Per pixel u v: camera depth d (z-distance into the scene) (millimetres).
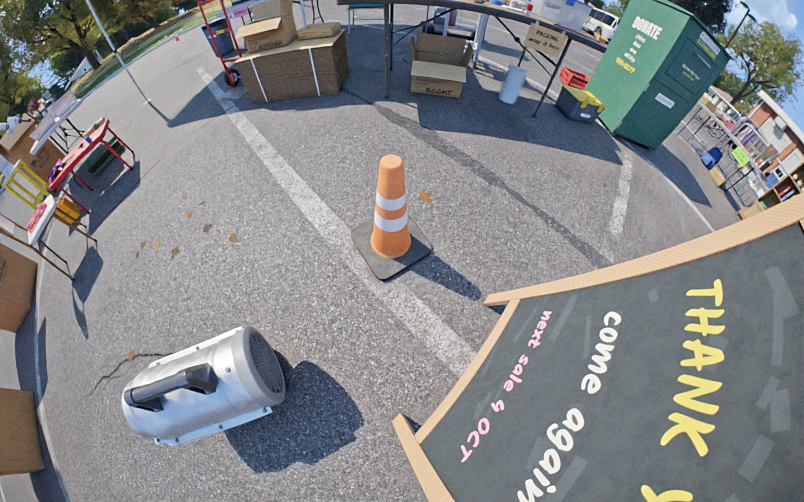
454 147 1267
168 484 363
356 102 1505
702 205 1247
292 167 1166
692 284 173
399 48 2212
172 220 987
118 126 1771
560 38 918
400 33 2633
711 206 1267
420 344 759
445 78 1352
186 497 357
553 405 270
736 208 1365
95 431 354
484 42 2653
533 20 871
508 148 1296
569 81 1989
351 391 671
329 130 1329
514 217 1035
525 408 312
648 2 673
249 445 535
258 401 420
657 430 109
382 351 744
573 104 1478
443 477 299
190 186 1112
